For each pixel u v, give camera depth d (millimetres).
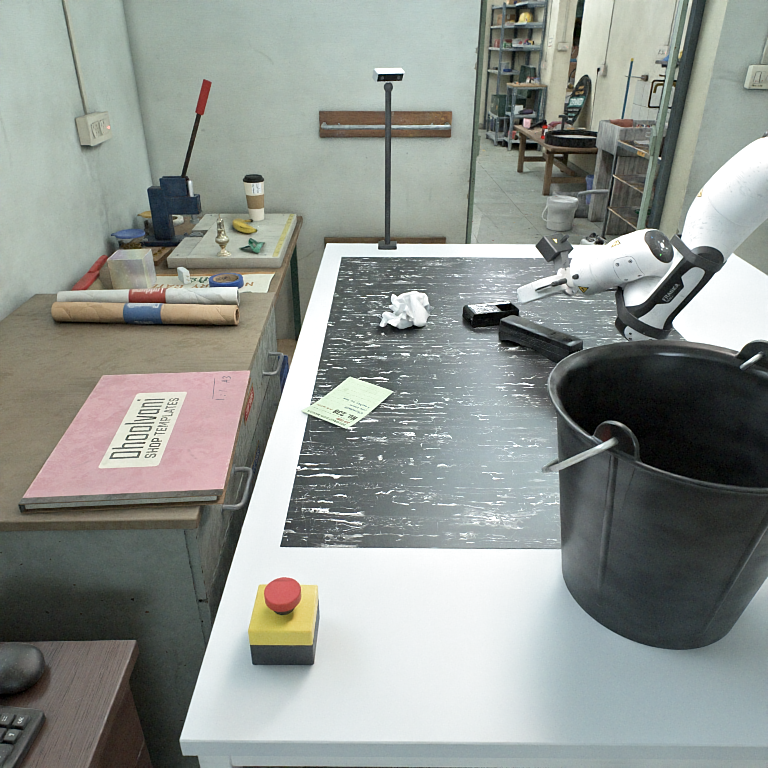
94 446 1062
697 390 820
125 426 1116
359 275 1849
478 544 877
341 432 1122
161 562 975
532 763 664
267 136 2665
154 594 1006
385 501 957
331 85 2581
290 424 1146
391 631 750
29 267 1743
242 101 2600
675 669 707
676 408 838
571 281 1359
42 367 1350
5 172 1631
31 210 1756
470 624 759
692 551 629
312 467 1031
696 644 724
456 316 1584
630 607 710
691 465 849
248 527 907
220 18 2461
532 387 1267
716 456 825
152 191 2315
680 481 574
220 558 1108
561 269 1350
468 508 944
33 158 1769
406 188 2780
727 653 725
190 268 2169
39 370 1338
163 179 2298
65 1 1944
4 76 1630
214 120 2631
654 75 5580
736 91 2630
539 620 765
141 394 1215
